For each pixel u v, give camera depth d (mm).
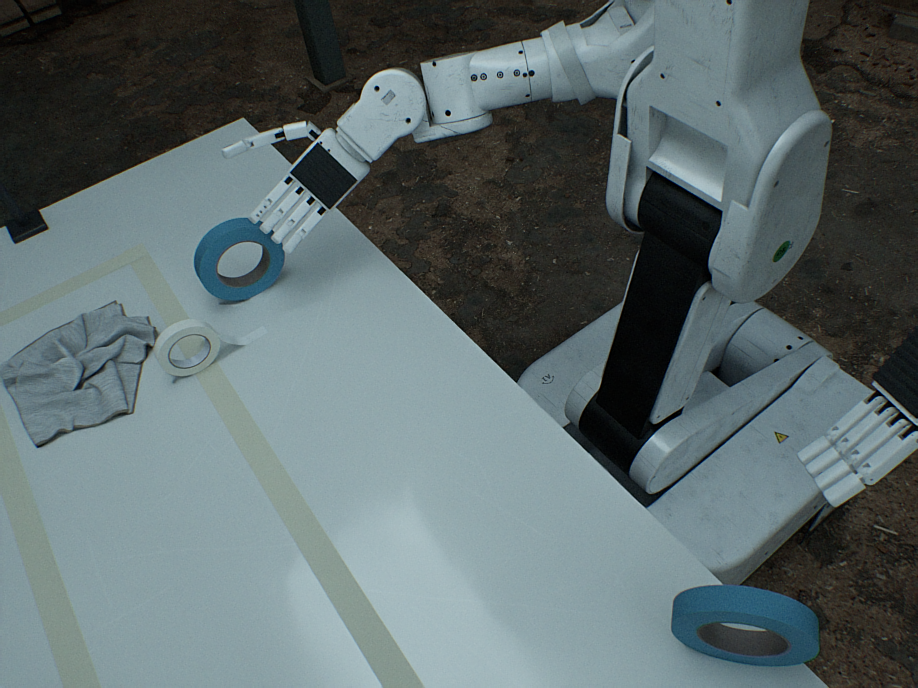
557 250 2116
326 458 893
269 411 948
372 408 936
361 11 3243
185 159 1348
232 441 923
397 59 2929
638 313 1008
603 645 720
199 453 916
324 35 2694
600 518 808
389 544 812
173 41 3236
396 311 1043
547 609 748
